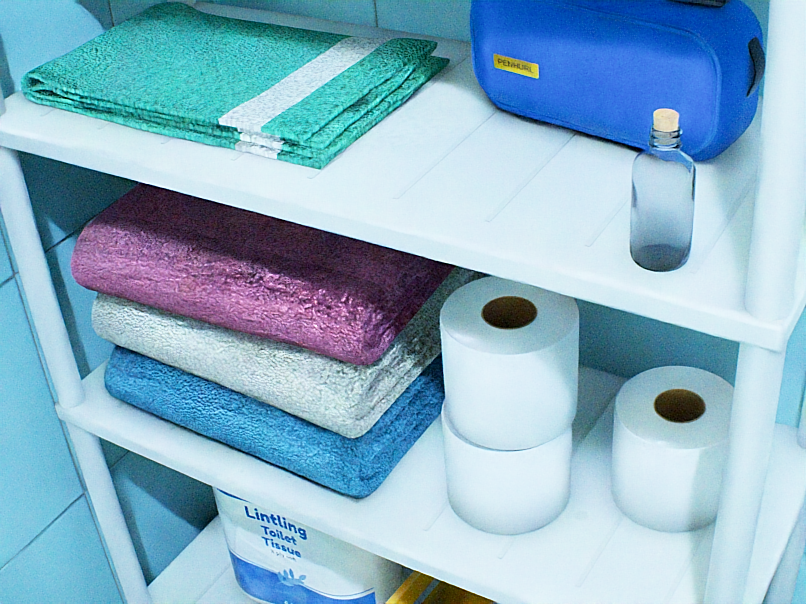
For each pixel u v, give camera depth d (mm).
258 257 999
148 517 1430
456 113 922
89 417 1165
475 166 848
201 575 1413
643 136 819
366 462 1021
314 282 965
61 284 1205
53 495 1267
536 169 837
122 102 946
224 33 1051
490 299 943
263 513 1259
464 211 798
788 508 984
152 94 947
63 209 1180
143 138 932
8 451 1190
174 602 1379
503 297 943
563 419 939
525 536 989
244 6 1165
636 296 712
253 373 1013
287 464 1044
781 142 606
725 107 780
